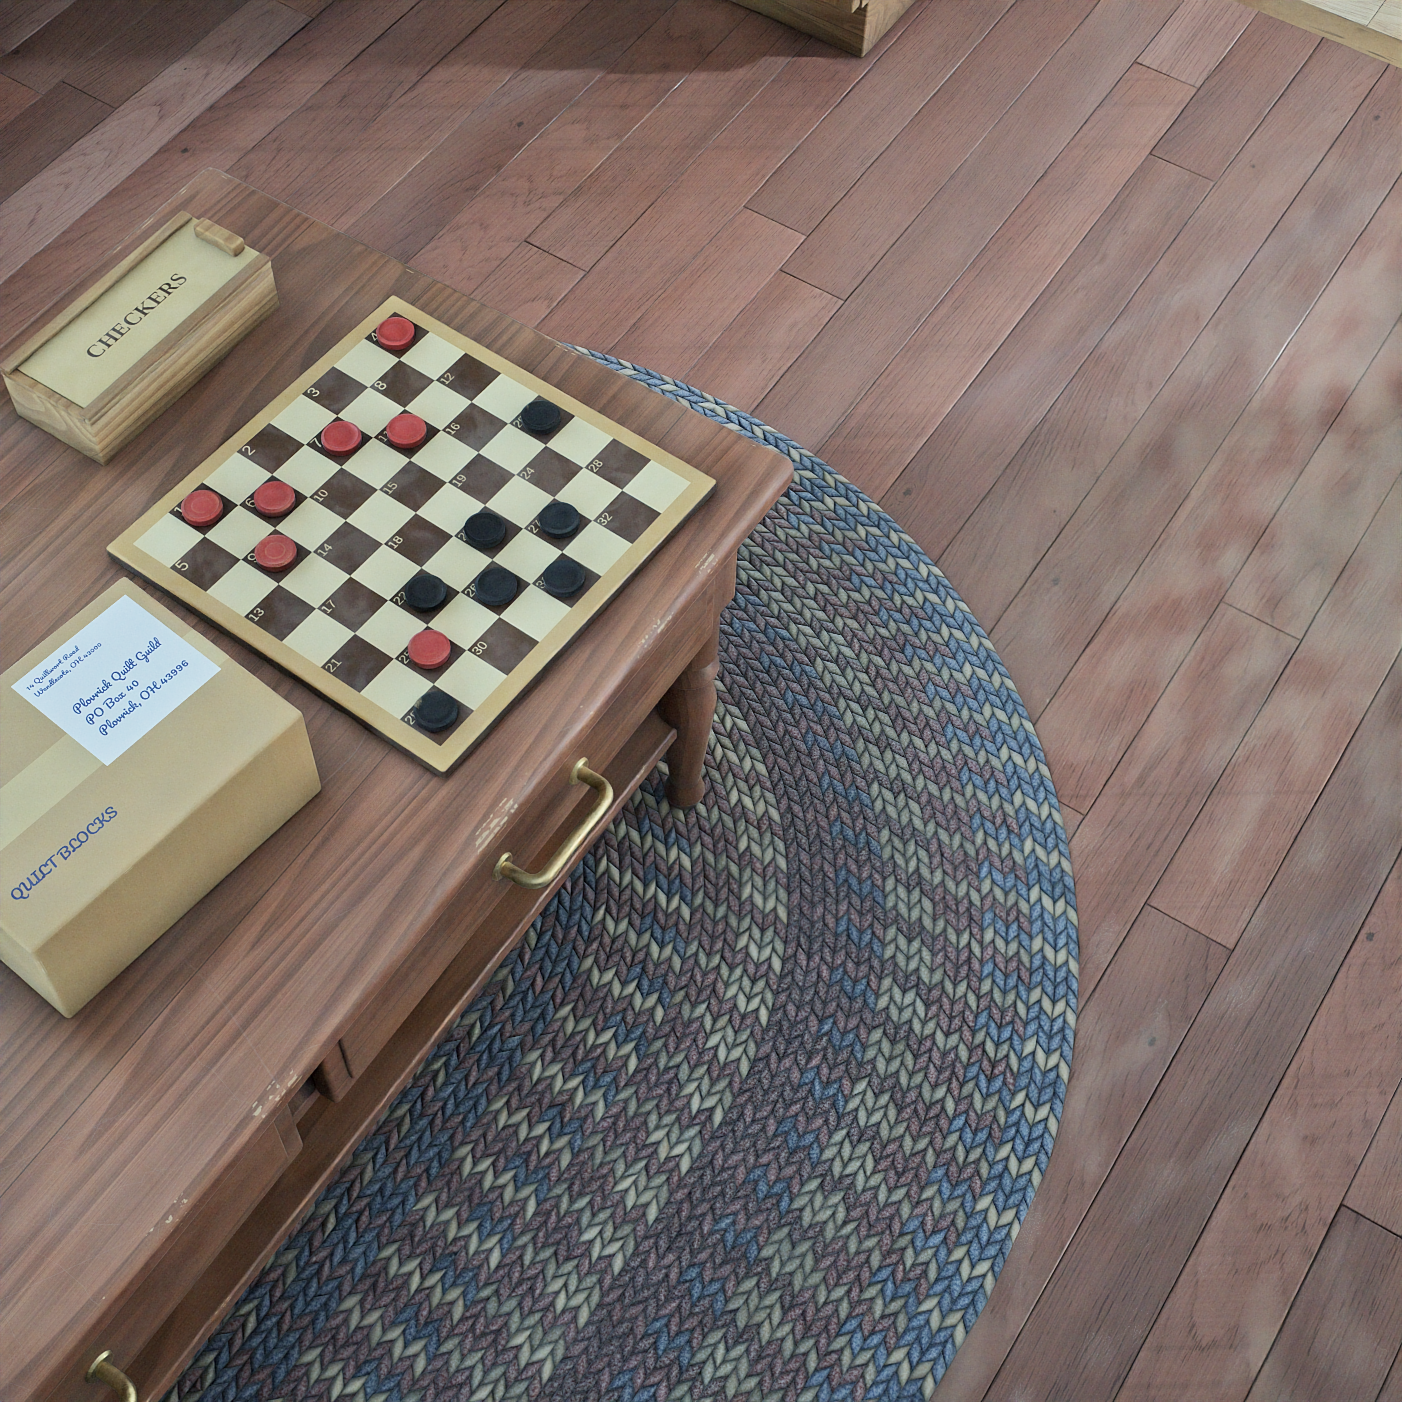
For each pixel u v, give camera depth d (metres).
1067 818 1.817
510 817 1.295
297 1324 1.551
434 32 2.385
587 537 1.396
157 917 1.216
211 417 1.463
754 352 2.118
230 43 2.366
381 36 2.379
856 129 2.310
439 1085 1.660
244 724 1.213
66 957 1.159
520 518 1.404
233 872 1.260
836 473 2.027
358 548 1.386
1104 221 2.237
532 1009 1.699
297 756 1.243
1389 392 2.108
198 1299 1.416
